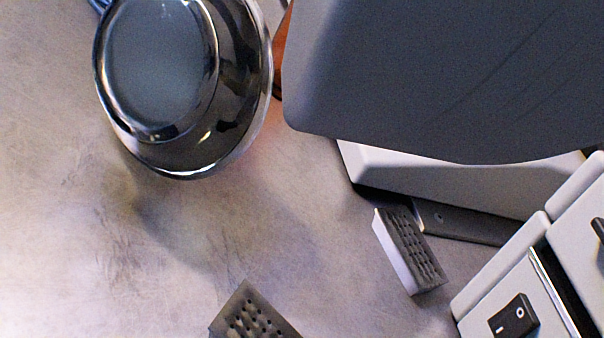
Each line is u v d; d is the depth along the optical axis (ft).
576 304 0.891
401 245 1.077
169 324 0.744
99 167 0.840
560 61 0.317
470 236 1.294
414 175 1.196
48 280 0.689
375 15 0.278
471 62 0.313
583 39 0.302
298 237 0.988
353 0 0.270
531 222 0.948
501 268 0.987
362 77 0.323
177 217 0.864
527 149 0.419
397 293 1.044
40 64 0.901
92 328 0.683
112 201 0.815
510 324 0.933
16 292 0.659
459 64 0.314
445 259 1.203
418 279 1.041
